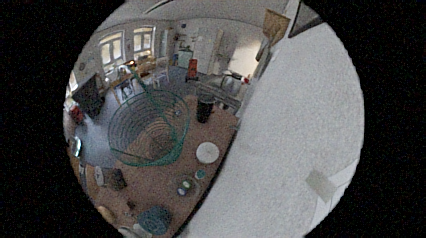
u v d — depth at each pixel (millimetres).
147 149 324
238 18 1221
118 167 195
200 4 627
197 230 82
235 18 1276
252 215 54
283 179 64
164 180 262
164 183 253
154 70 1813
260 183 97
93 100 573
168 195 222
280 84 202
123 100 1398
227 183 204
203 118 470
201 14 1289
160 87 2045
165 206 180
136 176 219
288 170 66
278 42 346
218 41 2158
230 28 1743
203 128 492
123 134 971
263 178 100
